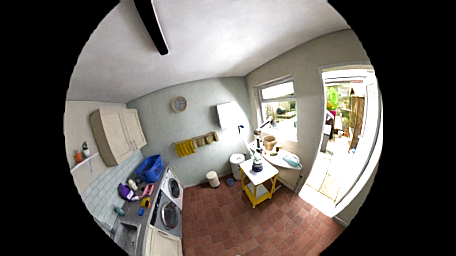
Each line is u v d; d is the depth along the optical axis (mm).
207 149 1694
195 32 360
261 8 173
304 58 492
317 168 1071
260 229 563
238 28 377
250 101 1798
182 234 539
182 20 225
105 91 326
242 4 164
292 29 278
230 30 396
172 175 1411
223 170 1921
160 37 254
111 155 387
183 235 525
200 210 1050
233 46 617
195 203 1208
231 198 1266
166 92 1249
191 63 787
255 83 1455
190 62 760
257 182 777
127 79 471
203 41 481
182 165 1555
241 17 269
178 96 1306
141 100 1084
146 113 1164
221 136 1753
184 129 1477
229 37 479
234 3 160
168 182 1128
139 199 487
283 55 712
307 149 759
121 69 304
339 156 841
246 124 1919
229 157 1910
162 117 1296
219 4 165
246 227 655
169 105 1312
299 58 546
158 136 1311
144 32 175
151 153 1286
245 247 344
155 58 460
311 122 672
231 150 1895
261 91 1551
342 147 946
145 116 1164
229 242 455
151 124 1231
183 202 1215
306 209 513
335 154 988
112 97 512
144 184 766
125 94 688
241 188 1462
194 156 1620
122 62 255
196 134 1570
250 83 1592
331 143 1391
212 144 1714
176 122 1406
